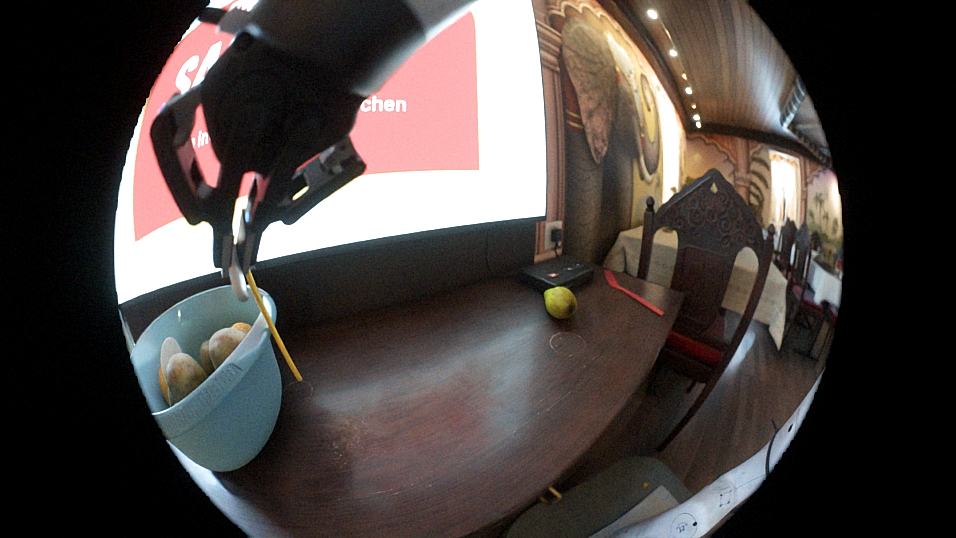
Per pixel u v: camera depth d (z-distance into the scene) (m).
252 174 0.214
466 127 0.403
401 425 0.191
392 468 0.137
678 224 0.462
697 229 0.410
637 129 1.004
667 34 0.678
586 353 0.296
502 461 0.153
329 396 0.210
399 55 0.055
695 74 1.025
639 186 1.113
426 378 0.266
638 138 1.024
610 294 0.465
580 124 0.684
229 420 0.061
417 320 0.403
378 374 0.265
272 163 0.064
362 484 0.111
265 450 0.095
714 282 0.381
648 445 0.511
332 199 0.306
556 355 0.301
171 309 0.088
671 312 0.354
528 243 0.653
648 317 0.356
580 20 0.585
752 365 0.536
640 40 0.854
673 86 1.354
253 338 0.120
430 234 0.417
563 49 0.568
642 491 0.217
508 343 0.337
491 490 0.122
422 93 0.338
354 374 0.258
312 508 0.061
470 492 0.120
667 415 0.612
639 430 0.603
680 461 0.353
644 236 0.566
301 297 0.349
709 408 0.509
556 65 0.566
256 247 0.089
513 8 0.368
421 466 0.145
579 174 0.728
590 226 0.836
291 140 0.060
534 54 0.442
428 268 0.496
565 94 0.614
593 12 0.625
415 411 0.213
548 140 0.611
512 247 0.621
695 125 2.156
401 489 0.116
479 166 0.440
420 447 0.167
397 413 0.207
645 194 1.206
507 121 0.450
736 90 0.768
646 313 0.370
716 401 0.517
